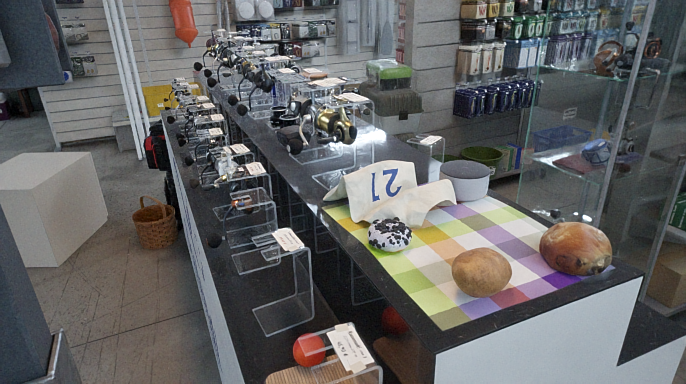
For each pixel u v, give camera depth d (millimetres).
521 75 3278
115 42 3890
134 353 1925
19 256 297
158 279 2401
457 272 622
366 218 835
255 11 4476
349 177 870
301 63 5096
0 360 282
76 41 4160
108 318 2133
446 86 3015
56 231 2524
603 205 1537
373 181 910
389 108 2579
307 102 1143
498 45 2881
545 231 815
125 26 4004
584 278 687
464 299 649
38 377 296
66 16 4062
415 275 704
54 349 317
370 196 904
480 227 834
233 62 1891
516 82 3180
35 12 220
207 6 4488
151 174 3747
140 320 2113
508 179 3456
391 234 755
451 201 853
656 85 1344
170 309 2176
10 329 278
